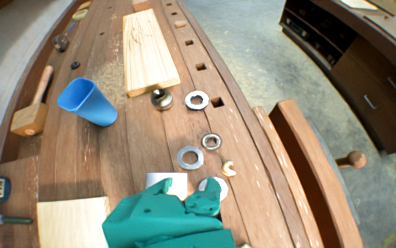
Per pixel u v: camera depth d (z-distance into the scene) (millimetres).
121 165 261
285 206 202
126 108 318
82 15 736
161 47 368
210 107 297
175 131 282
